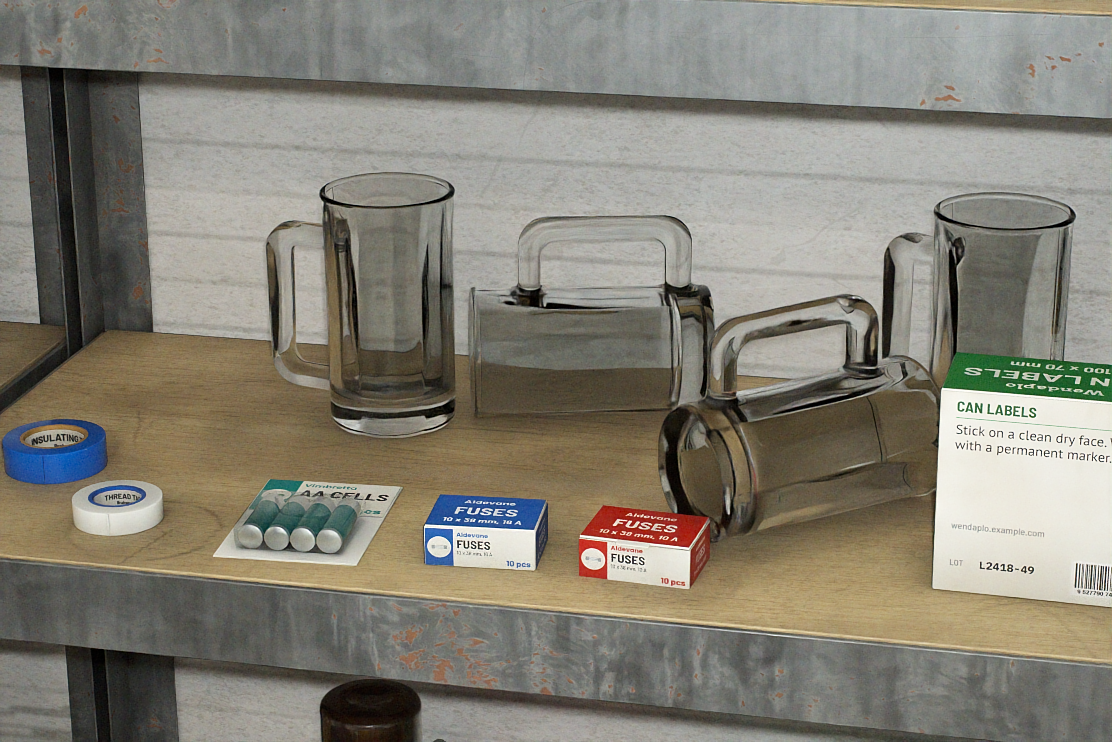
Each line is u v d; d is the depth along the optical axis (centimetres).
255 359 173.3
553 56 124.6
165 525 145.9
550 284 172.0
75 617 141.7
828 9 120.6
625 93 124.3
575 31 123.9
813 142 164.5
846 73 121.4
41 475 151.8
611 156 168.0
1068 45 118.5
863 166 164.2
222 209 175.9
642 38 123.2
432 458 155.6
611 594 136.5
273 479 152.0
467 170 170.7
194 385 168.4
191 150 175.0
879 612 134.1
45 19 130.3
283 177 174.0
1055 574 134.6
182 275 178.3
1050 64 119.0
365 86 170.5
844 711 132.4
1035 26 118.6
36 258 179.8
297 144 173.0
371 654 138.0
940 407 133.5
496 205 171.0
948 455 134.1
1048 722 129.9
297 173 173.7
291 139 173.0
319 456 156.0
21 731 194.1
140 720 190.3
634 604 135.3
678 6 122.3
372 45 126.6
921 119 162.3
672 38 122.9
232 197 175.4
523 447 157.3
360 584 137.9
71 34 130.3
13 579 141.8
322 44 127.2
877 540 143.2
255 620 139.0
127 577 140.0
